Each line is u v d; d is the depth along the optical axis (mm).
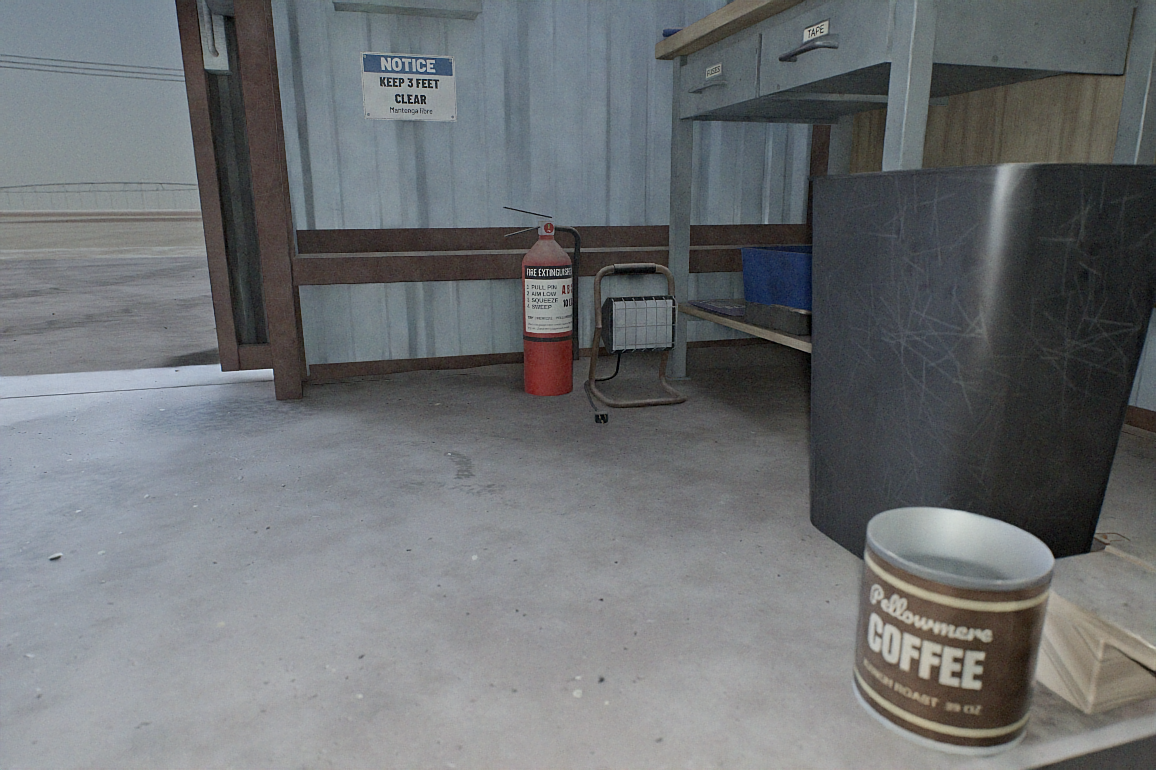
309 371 2108
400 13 1924
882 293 907
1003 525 727
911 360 872
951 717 649
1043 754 518
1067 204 748
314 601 916
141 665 789
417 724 697
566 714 709
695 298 2390
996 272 757
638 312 1813
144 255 7920
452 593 933
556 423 1667
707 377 2111
